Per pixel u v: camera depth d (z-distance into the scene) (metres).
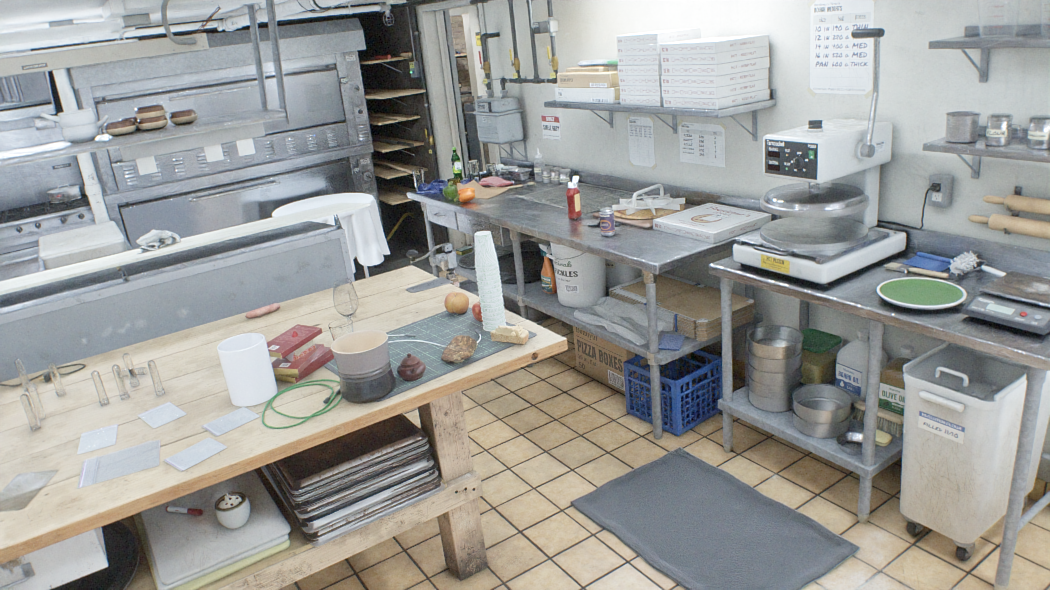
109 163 4.972
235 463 1.889
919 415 2.358
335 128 5.785
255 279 3.136
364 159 5.983
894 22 2.644
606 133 4.193
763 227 2.888
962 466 2.279
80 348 2.817
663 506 2.898
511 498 3.064
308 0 3.103
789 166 2.643
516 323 2.577
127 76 4.782
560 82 3.859
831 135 2.569
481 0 4.646
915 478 2.442
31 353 2.725
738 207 3.469
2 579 1.732
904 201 2.807
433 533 2.899
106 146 2.741
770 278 2.723
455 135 5.989
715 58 2.956
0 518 1.737
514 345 2.399
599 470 3.187
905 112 2.706
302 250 3.221
